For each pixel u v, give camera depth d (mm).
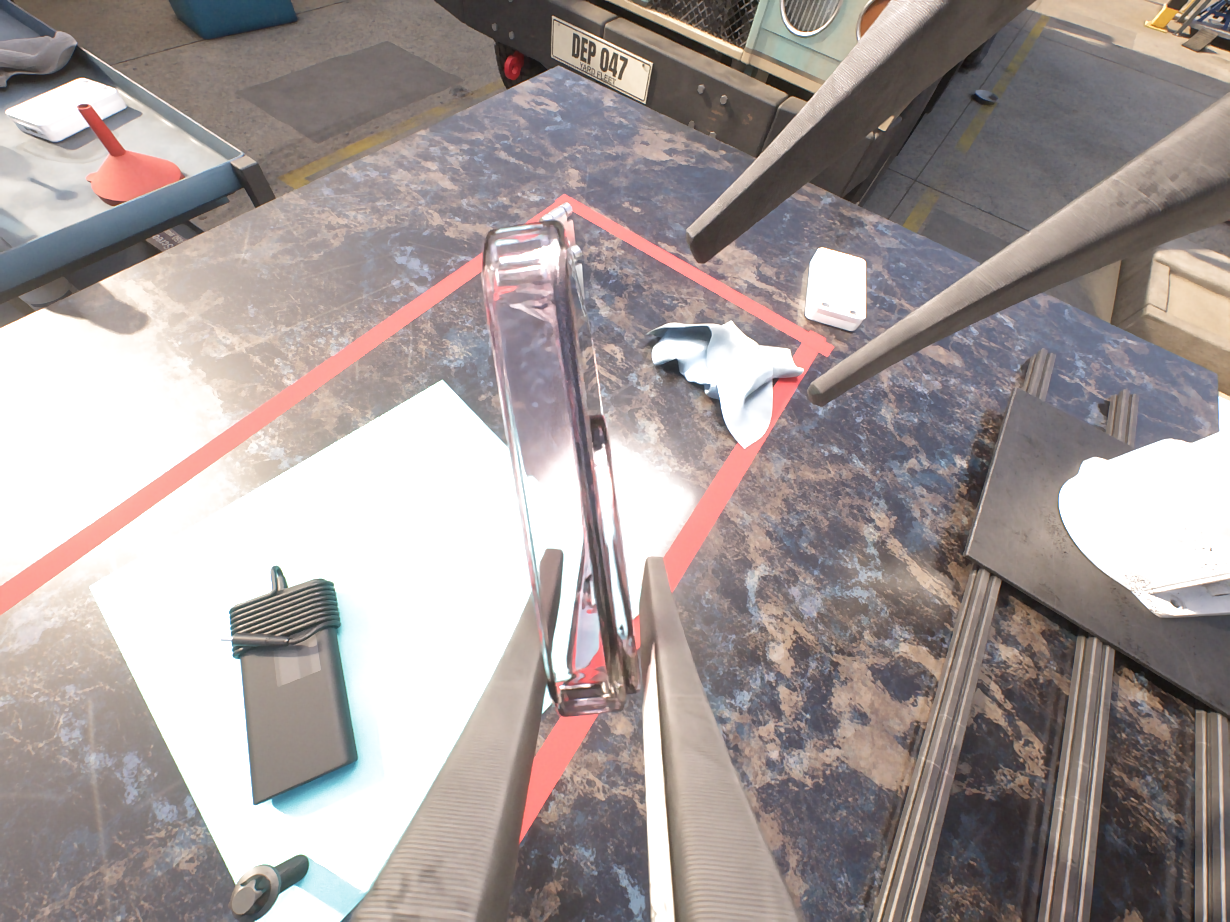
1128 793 420
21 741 359
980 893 374
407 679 403
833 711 429
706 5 1422
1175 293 2148
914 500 552
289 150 2224
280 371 549
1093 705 436
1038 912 371
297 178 2126
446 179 767
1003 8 105
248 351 559
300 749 352
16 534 432
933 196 2626
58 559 425
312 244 660
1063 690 460
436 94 2618
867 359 99
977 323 725
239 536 448
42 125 736
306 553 446
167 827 343
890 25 101
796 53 1300
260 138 2248
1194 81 4022
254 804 337
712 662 439
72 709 372
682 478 534
